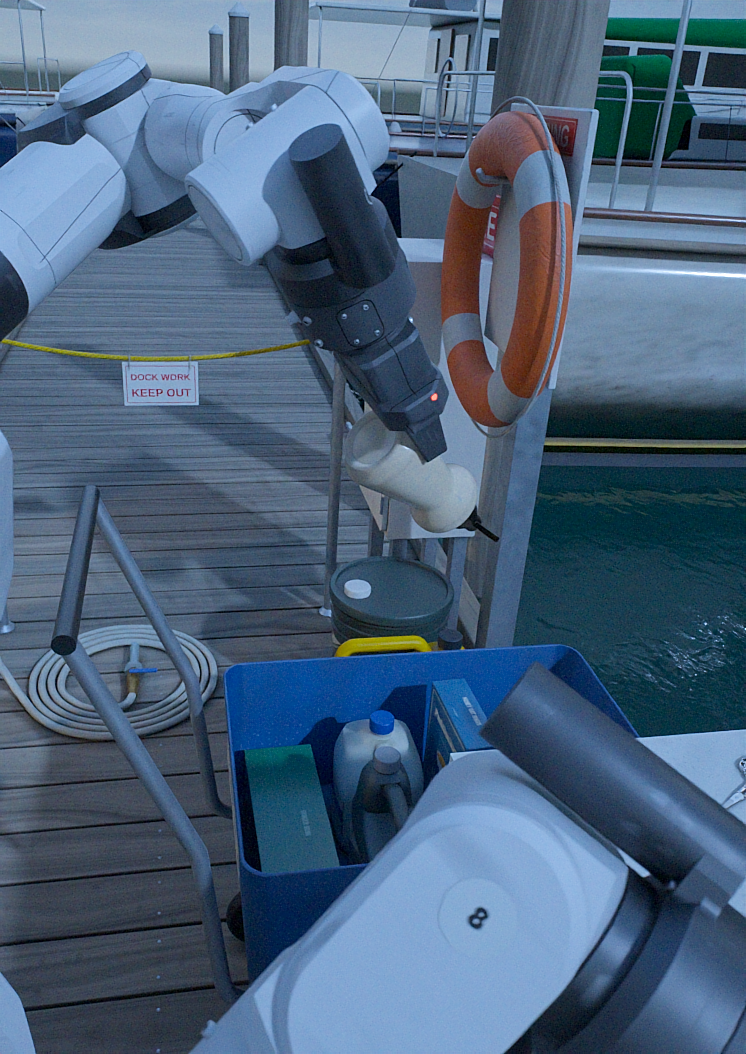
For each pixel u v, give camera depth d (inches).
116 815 81.28
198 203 22.38
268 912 49.01
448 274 78.72
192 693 62.24
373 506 97.30
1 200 26.16
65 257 27.56
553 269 59.67
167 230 30.50
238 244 21.77
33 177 26.91
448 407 88.94
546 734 12.15
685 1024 10.60
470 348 76.94
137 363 95.51
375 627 82.91
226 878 75.52
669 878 11.87
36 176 26.96
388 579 88.80
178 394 97.78
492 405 68.78
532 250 60.18
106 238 30.01
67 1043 62.09
